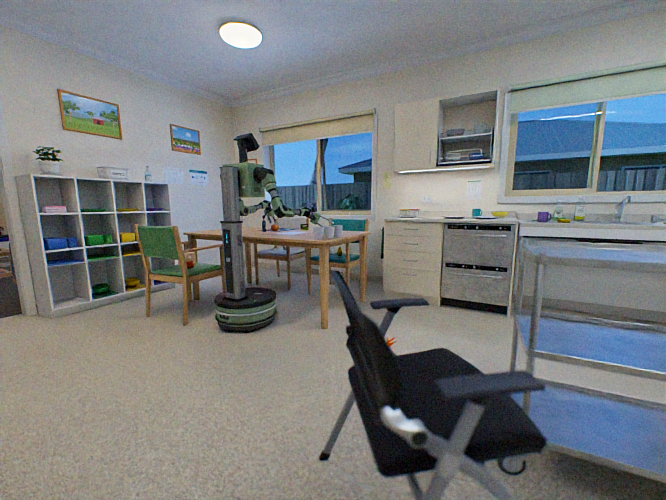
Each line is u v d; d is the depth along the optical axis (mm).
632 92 2554
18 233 2747
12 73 2654
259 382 1761
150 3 2452
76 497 1070
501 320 2681
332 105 3951
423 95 3390
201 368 1916
